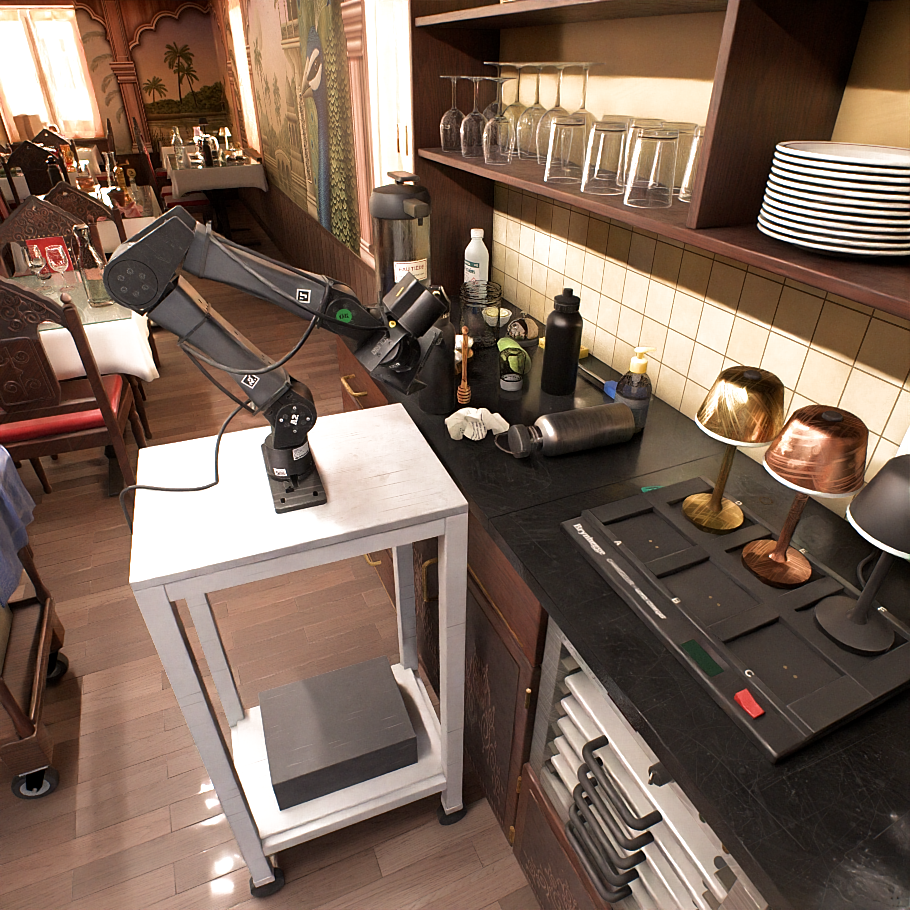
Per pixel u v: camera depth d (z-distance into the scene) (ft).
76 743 5.119
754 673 2.184
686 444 3.631
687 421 3.865
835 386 2.917
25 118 19.916
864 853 1.725
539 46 4.443
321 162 11.603
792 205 2.556
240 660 5.878
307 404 2.833
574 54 4.110
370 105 8.397
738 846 1.772
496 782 4.045
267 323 13.454
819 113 2.564
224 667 4.215
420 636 5.130
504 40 4.840
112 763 4.977
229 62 20.119
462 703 3.772
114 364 6.939
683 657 2.256
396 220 4.707
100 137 23.233
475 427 3.672
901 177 2.042
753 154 2.533
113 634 6.124
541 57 4.452
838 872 1.684
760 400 2.443
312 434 3.448
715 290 3.467
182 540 2.680
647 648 2.362
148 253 2.272
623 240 4.091
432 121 5.014
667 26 3.339
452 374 3.809
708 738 2.041
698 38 3.173
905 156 2.268
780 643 2.298
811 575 2.606
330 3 9.020
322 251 13.203
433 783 4.197
